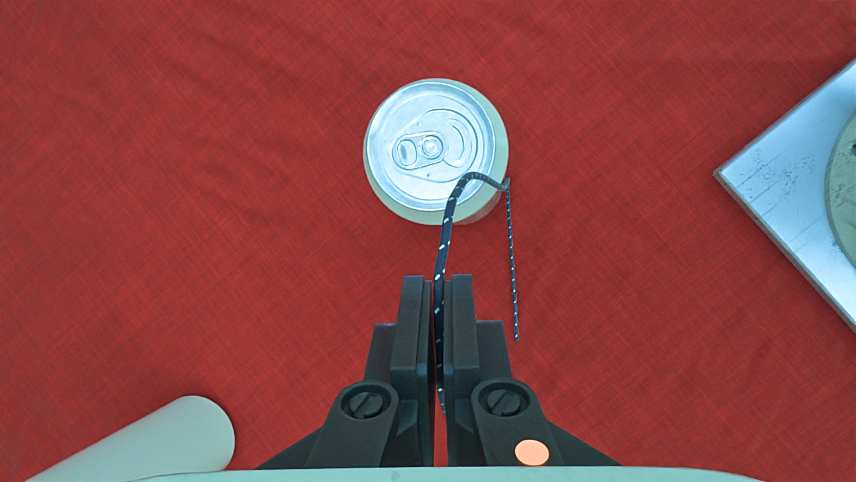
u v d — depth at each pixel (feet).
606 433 1.253
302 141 1.341
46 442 1.440
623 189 1.243
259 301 1.359
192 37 1.376
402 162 0.773
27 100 1.438
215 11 1.368
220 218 1.371
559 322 1.265
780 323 1.203
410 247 1.309
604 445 1.254
